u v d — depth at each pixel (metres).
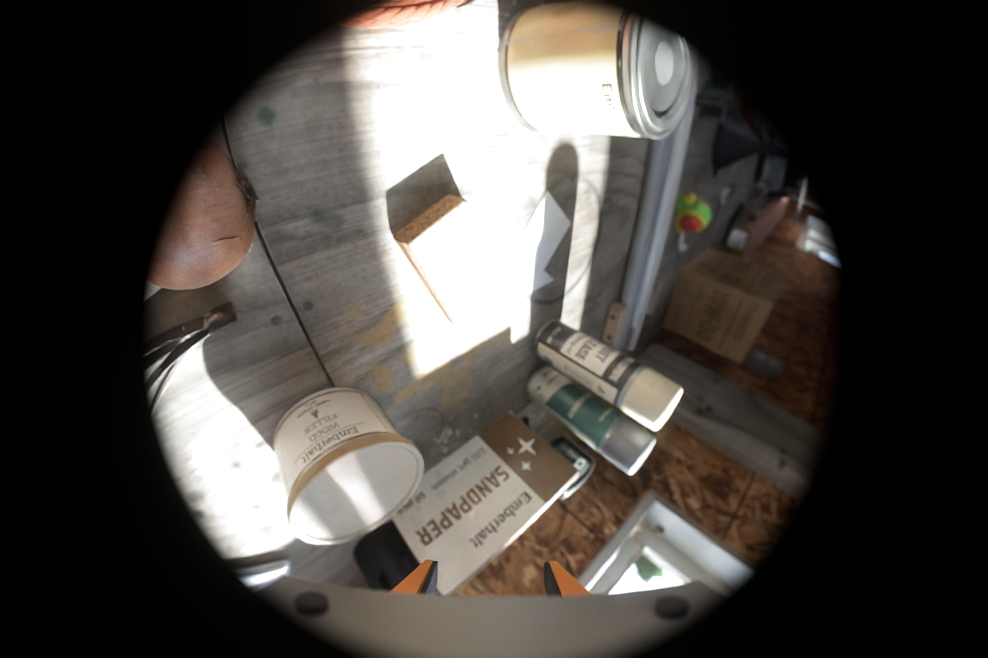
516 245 0.344
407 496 0.277
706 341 0.825
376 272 0.251
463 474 0.424
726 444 0.668
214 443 0.215
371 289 0.254
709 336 0.812
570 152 0.335
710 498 0.604
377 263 0.248
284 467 0.219
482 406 0.449
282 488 0.278
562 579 0.097
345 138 0.190
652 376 0.362
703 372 0.821
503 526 0.366
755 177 1.020
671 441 0.726
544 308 0.441
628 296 0.578
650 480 0.653
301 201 0.191
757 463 0.619
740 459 0.651
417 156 0.229
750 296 0.686
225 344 0.195
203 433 0.206
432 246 0.242
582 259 0.450
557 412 0.468
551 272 0.413
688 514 0.584
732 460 0.668
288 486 0.208
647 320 0.793
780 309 1.151
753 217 1.175
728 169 0.749
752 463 0.629
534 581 0.515
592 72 0.184
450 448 0.443
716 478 0.638
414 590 0.088
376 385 0.303
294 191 0.185
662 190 0.483
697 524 0.562
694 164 0.578
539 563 0.539
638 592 0.051
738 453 0.650
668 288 0.799
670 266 0.734
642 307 0.645
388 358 0.298
